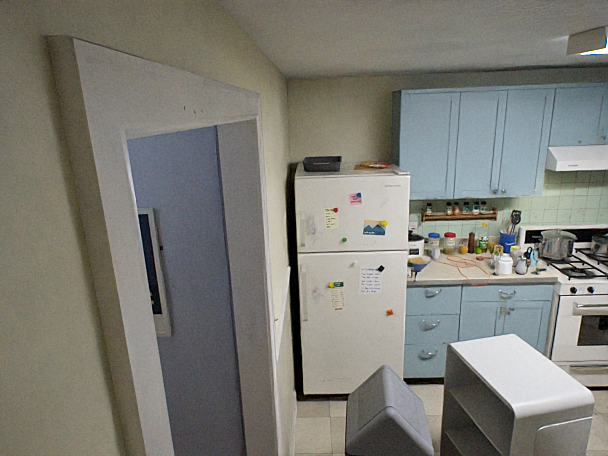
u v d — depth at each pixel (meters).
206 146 1.396
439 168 2.866
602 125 2.757
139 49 0.442
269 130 1.739
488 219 3.278
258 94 1.279
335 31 1.205
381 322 2.706
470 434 2.202
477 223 3.289
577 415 1.678
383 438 1.683
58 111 0.298
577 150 2.773
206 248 1.498
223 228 1.381
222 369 1.639
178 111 0.530
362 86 3.023
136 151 1.406
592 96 2.715
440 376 2.991
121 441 0.377
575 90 2.699
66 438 0.296
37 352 0.268
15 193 0.253
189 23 0.628
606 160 2.701
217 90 0.742
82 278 0.322
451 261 3.054
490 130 2.788
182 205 1.455
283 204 2.390
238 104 0.958
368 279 2.623
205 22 0.725
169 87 0.494
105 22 0.370
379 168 2.696
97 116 0.327
